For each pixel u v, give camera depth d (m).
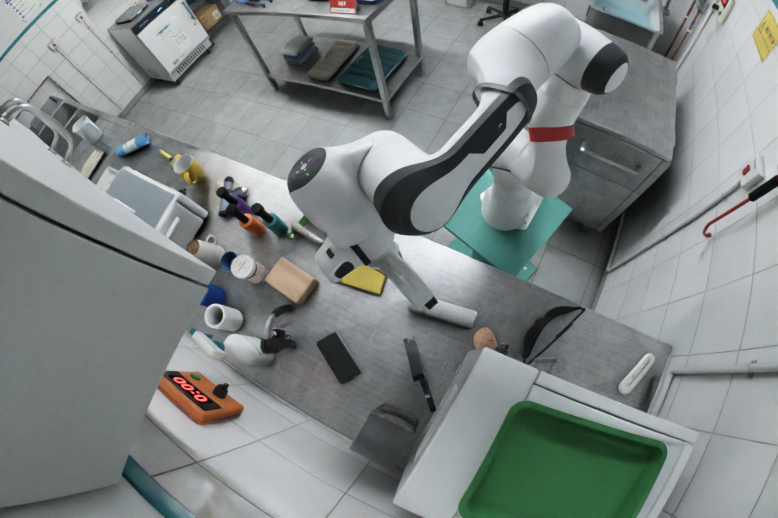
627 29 1.449
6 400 0.129
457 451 0.479
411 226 0.390
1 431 0.122
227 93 2.640
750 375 0.437
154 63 2.494
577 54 0.441
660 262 1.107
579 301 1.731
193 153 1.243
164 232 0.954
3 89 1.496
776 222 0.506
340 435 0.838
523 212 0.991
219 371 0.850
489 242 1.070
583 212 1.637
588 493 0.417
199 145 2.469
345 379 0.882
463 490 0.455
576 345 0.840
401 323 0.924
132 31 2.031
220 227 1.102
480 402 0.501
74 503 0.188
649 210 1.408
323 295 0.978
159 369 0.284
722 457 0.397
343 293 0.972
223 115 2.544
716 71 0.949
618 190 1.332
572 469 0.438
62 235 0.156
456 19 2.607
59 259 0.158
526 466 0.452
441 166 0.371
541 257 1.840
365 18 1.442
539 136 0.665
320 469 0.596
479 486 0.451
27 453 0.144
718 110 0.908
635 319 1.126
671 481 0.394
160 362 0.282
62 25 1.700
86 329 0.193
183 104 2.704
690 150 1.112
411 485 0.468
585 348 0.834
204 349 0.689
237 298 1.008
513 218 1.010
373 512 0.505
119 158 1.330
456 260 0.963
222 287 1.027
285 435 0.681
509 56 0.379
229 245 1.073
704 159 0.969
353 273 0.976
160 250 0.243
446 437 0.489
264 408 0.775
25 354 0.144
